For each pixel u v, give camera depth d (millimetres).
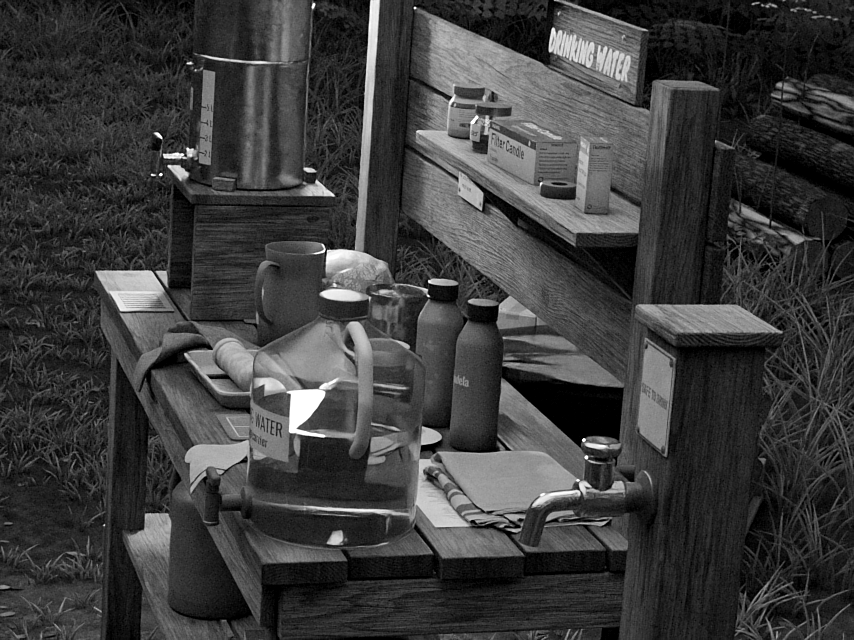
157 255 8081
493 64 3841
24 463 5737
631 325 3020
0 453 5806
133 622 4475
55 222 8541
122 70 12639
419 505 3118
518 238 3709
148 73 12893
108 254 8166
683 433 2400
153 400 3750
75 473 5627
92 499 5492
